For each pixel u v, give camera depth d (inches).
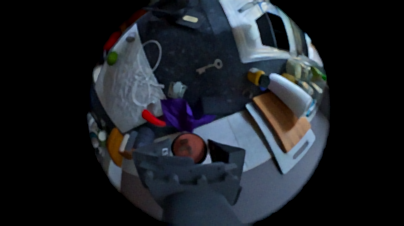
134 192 5.49
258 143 10.27
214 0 4.07
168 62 9.40
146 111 11.83
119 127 13.52
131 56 6.89
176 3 2.03
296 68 8.52
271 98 13.13
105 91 7.44
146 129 14.50
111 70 6.17
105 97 8.07
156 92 11.37
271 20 3.98
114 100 9.53
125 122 13.11
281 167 5.84
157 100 12.13
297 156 5.51
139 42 6.14
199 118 10.31
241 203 4.65
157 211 3.43
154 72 9.67
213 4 4.68
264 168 7.34
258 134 11.35
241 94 14.02
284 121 9.33
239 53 9.90
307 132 6.24
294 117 8.77
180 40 7.95
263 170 7.19
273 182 5.13
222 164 2.10
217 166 2.07
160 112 13.47
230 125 14.74
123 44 4.84
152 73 9.60
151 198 5.70
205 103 11.67
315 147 3.59
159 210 3.79
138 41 5.96
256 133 11.63
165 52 8.47
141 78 9.33
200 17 5.97
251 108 14.26
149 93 11.01
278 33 4.80
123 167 10.82
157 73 9.87
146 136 13.39
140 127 14.62
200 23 6.59
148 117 12.09
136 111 12.33
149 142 13.34
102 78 5.54
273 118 10.51
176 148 4.68
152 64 8.92
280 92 10.19
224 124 15.28
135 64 7.91
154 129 15.58
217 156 3.88
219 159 3.59
